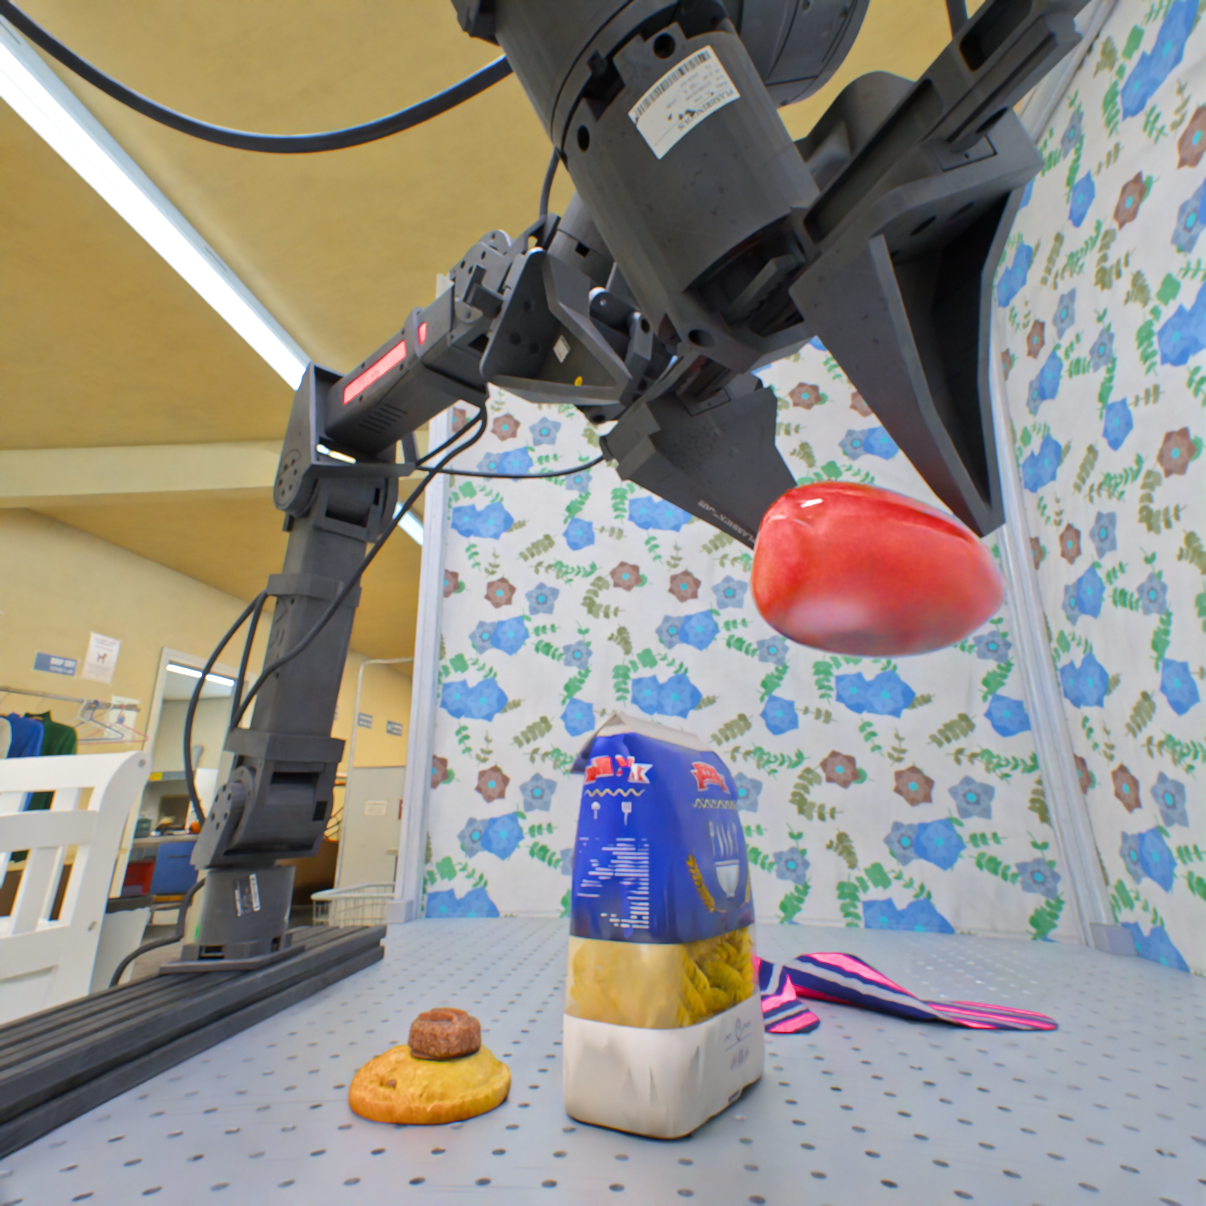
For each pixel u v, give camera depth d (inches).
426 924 39.40
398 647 316.83
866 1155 13.25
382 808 237.94
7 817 42.98
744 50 8.56
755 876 40.66
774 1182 12.17
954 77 6.58
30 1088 14.89
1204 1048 21.77
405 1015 21.58
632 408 10.06
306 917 259.01
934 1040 20.01
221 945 23.48
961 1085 16.89
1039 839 39.80
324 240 95.90
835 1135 13.93
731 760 42.46
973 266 7.65
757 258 8.68
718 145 8.03
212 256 98.03
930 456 7.49
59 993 46.09
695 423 10.01
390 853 147.04
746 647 44.17
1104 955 35.66
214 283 98.88
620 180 8.47
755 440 10.29
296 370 116.18
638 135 8.22
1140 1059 20.07
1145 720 34.01
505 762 43.89
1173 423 31.79
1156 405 32.76
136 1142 14.48
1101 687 36.96
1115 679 35.86
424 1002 22.96
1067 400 39.18
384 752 348.03
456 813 43.40
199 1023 19.56
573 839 42.24
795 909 40.03
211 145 84.42
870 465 46.51
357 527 25.32
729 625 44.67
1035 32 6.15
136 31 74.39
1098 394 36.64
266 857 24.02
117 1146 14.41
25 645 175.19
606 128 8.40
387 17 71.54
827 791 41.45
